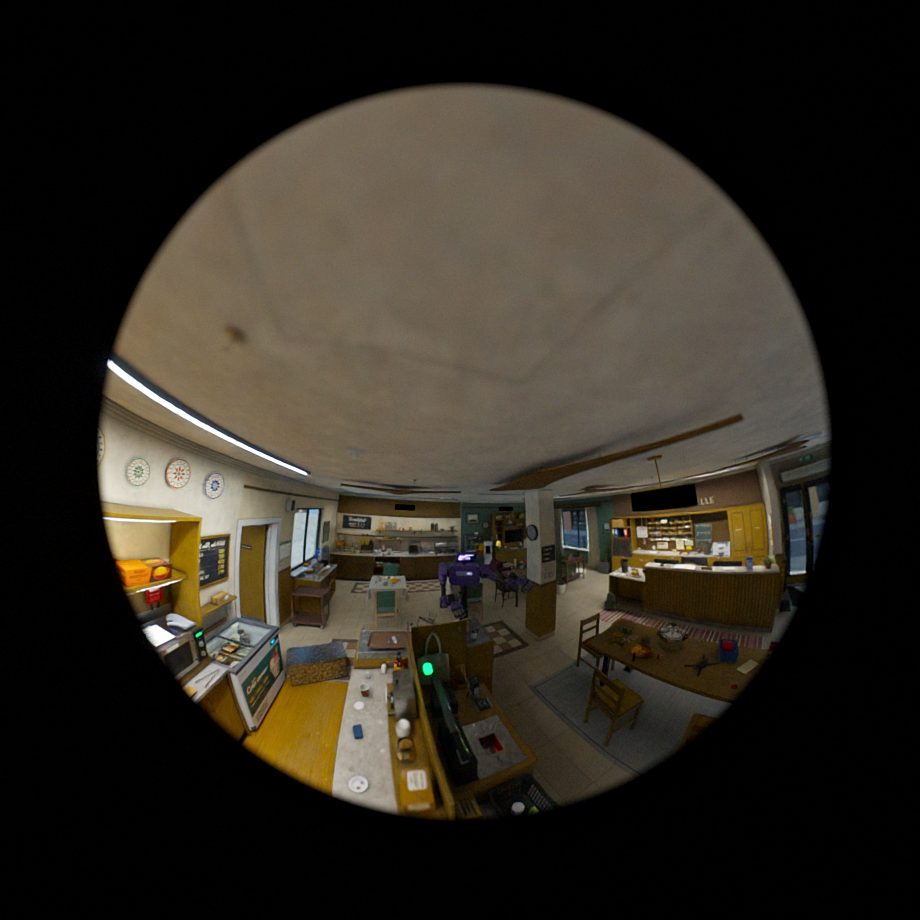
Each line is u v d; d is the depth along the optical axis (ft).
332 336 1.038
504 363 1.366
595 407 1.924
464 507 24.764
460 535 23.527
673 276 0.520
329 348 1.151
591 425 2.383
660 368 1.184
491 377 1.535
